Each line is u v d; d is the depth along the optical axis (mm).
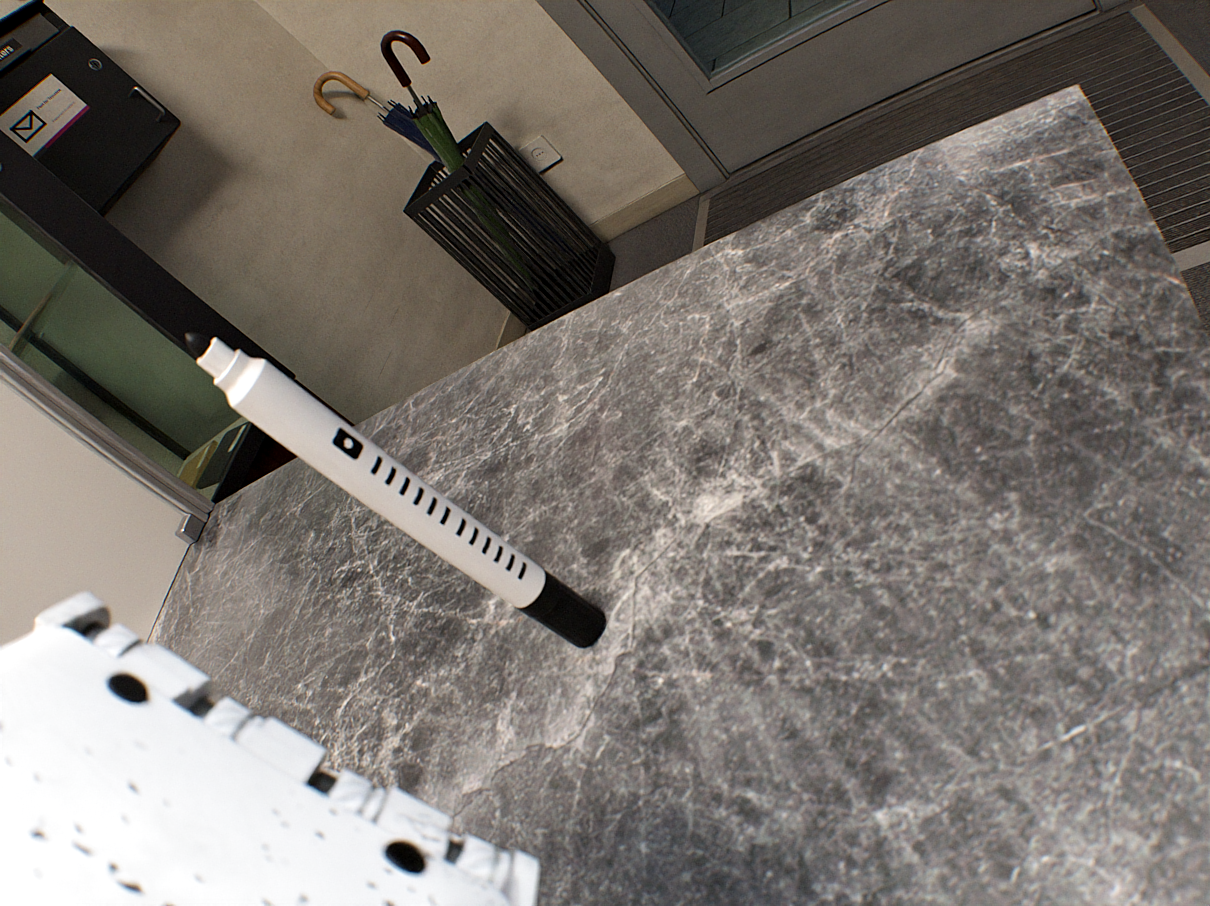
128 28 1419
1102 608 164
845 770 186
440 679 314
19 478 547
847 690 199
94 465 606
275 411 198
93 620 103
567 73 1822
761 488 262
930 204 286
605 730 244
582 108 1895
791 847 183
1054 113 266
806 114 1797
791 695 210
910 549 211
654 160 1983
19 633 515
